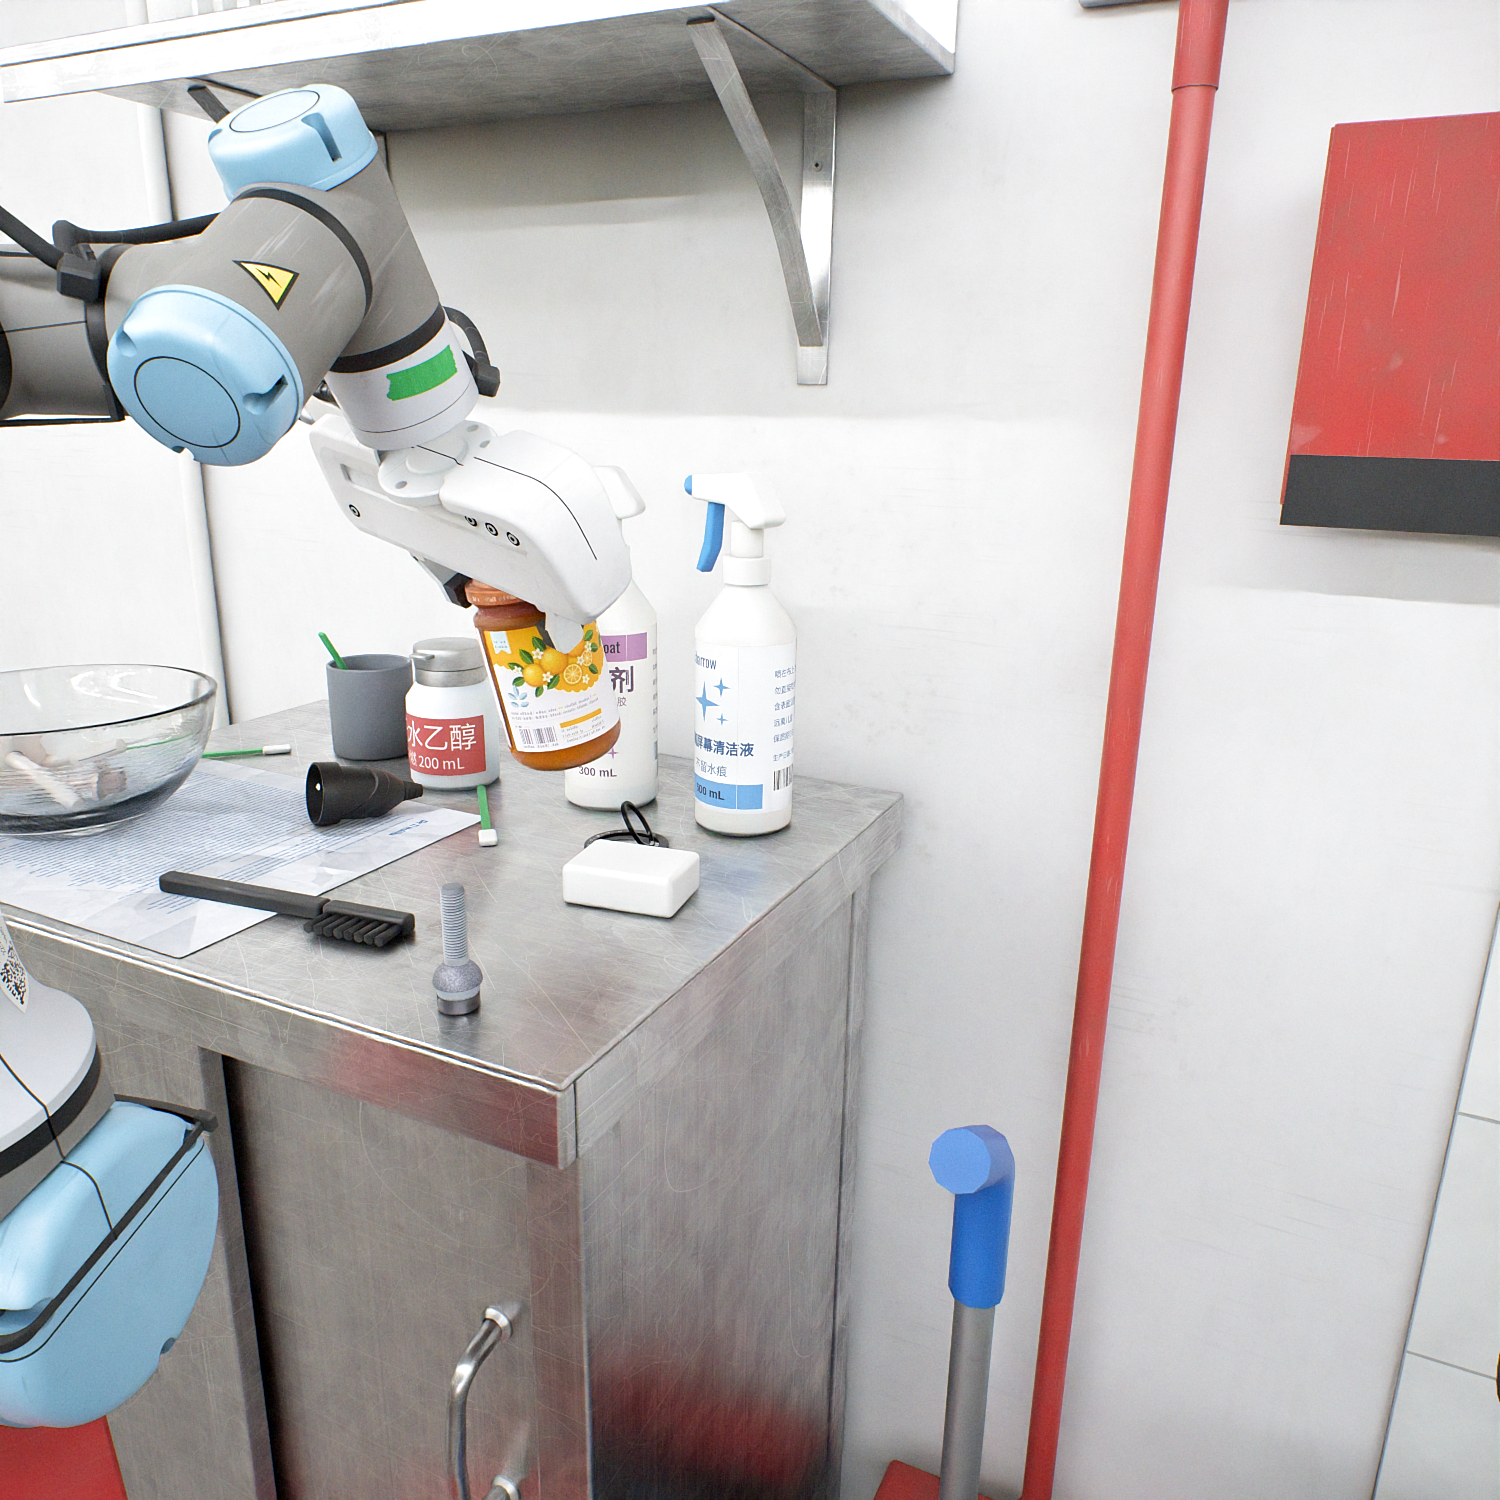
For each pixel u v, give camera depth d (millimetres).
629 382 949
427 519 606
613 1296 613
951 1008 963
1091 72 751
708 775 804
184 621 1248
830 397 879
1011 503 840
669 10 597
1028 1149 964
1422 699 757
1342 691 777
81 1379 337
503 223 963
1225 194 735
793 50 738
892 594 896
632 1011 577
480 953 634
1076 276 784
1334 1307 884
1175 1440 972
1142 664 774
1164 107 738
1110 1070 915
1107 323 783
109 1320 347
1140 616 765
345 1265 709
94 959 643
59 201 1175
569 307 956
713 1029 684
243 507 1170
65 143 1152
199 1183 386
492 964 622
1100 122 756
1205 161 693
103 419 449
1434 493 676
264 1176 722
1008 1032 945
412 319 514
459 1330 677
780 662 781
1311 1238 878
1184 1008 877
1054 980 917
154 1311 367
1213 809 832
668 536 968
